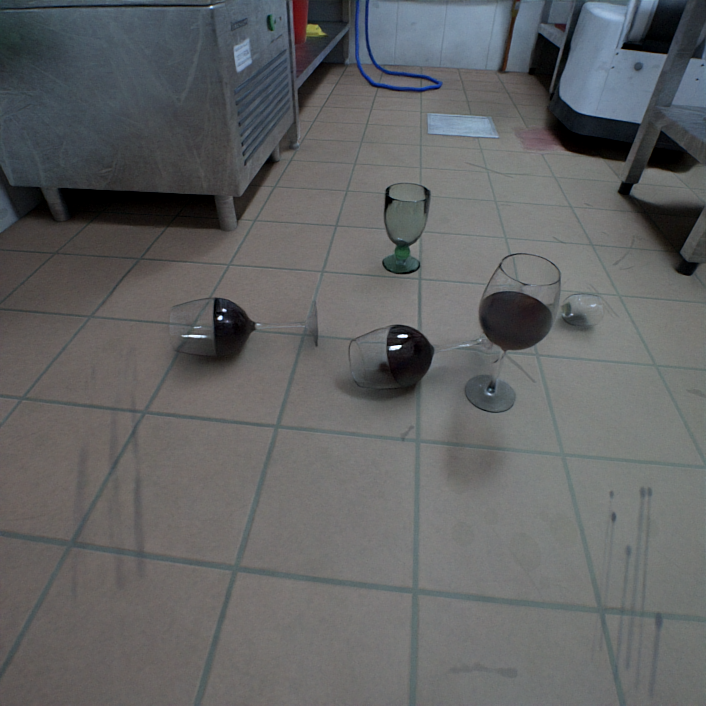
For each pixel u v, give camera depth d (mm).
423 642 449
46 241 1017
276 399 683
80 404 668
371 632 456
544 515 551
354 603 476
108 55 797
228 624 458
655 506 560
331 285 901
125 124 880
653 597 480
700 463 607
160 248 997
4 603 465
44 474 581
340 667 432
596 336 800
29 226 1069
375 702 412
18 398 674
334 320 821
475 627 460
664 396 697
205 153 904
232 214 1038
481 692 418
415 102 1897
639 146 1157
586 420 661
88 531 527
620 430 648
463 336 795
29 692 408
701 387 712
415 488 577
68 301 853
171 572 495
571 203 1200
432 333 799
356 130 1608
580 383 716
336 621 463
